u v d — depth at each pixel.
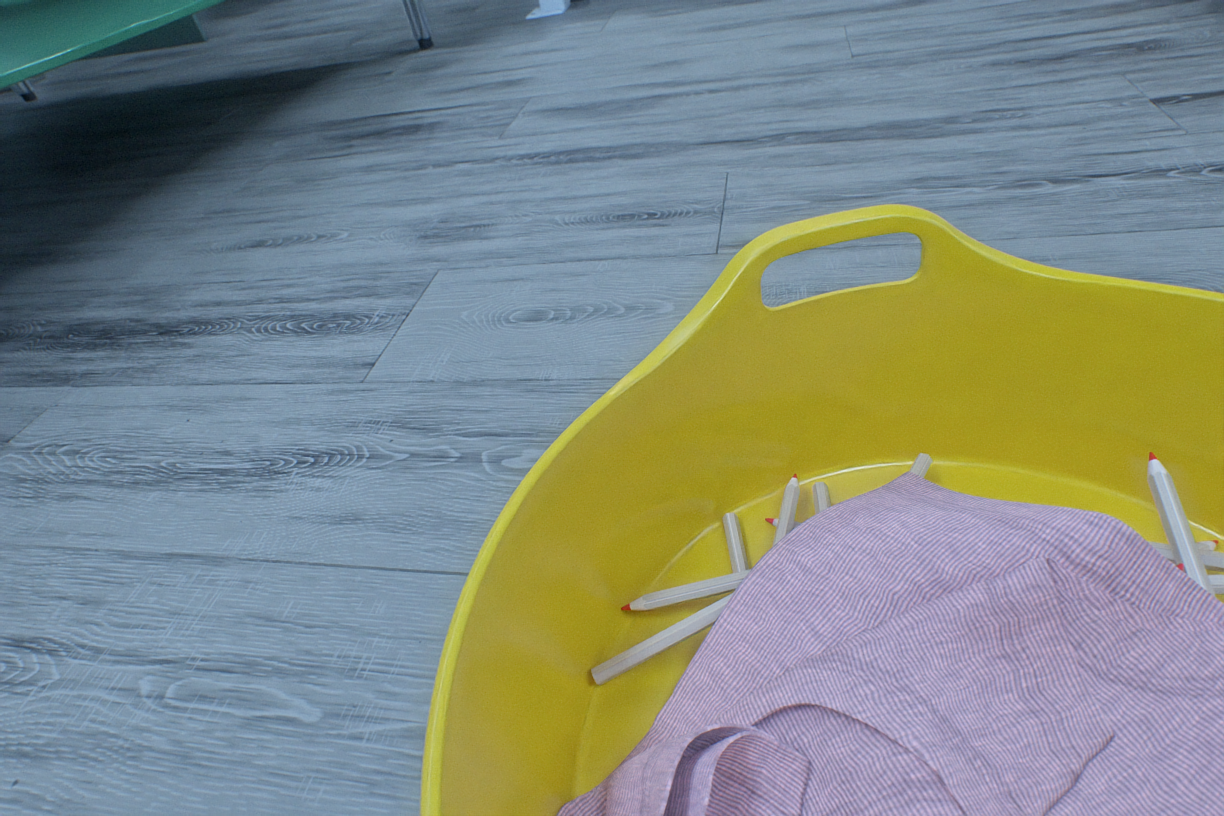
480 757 0.237
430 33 1.553
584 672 0.340
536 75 1.236
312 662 0.393
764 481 0.419
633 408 0.340
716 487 0.402
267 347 0.670
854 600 0.313
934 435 0.412
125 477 0.552
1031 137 0.735
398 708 0.363
